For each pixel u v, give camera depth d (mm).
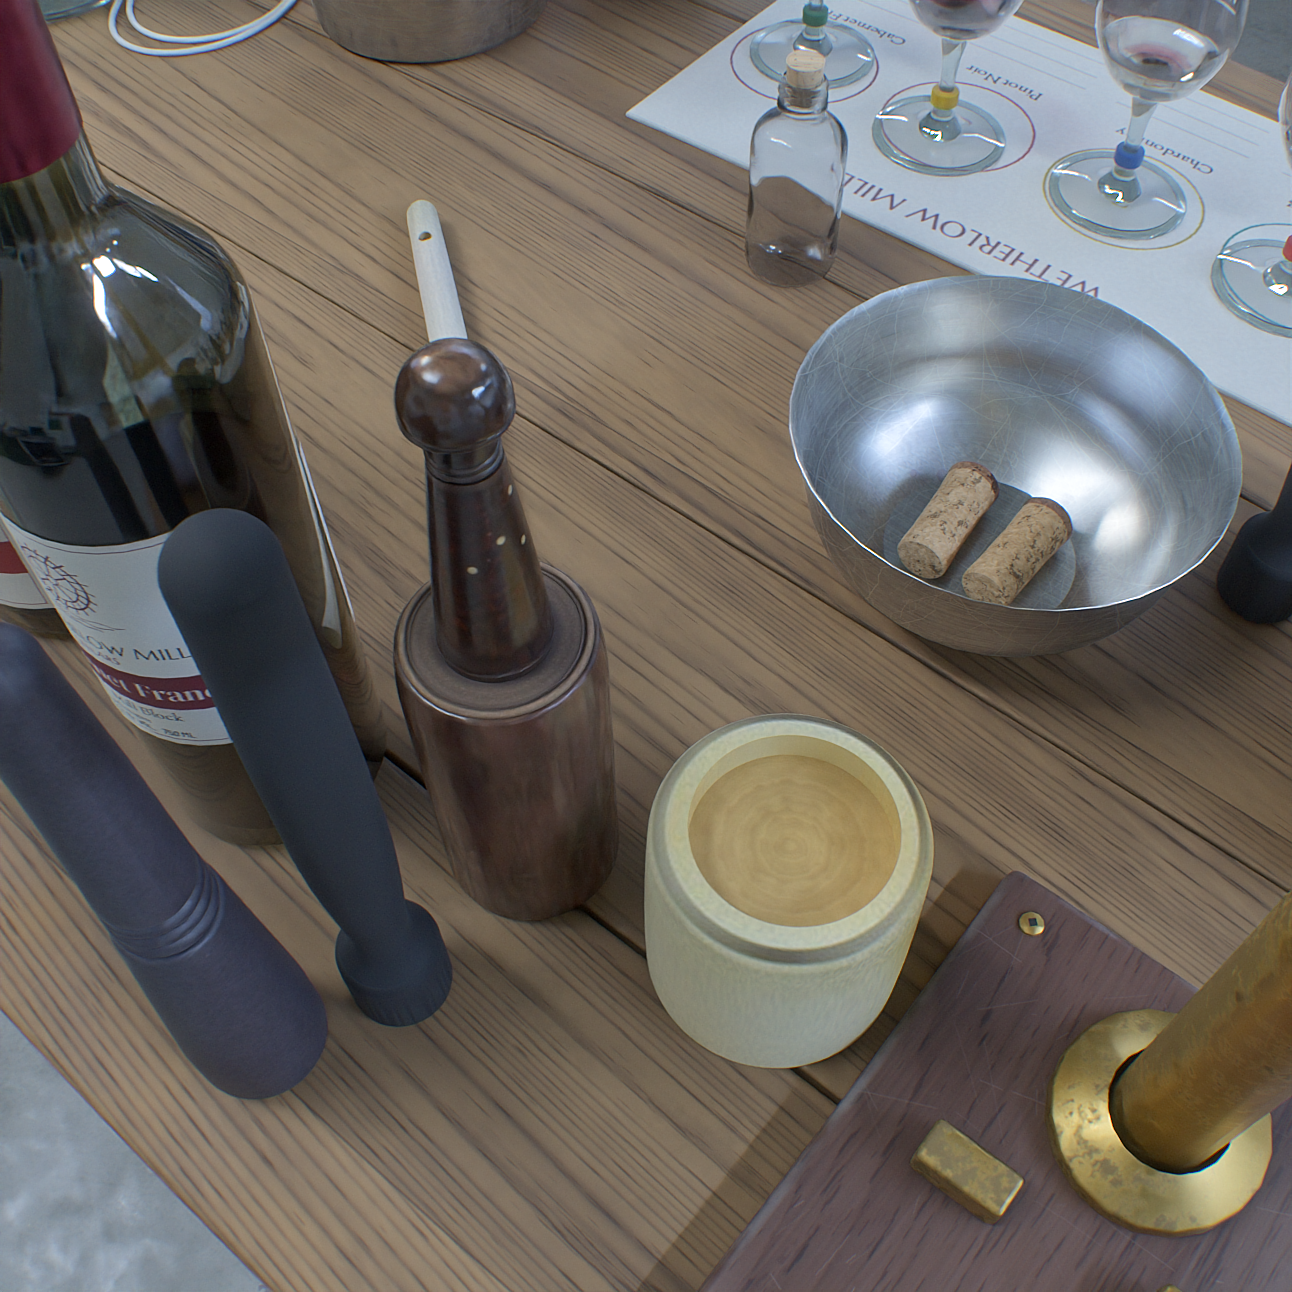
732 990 352
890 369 506
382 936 362
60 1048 403
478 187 633
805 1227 360
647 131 655
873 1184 366
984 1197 350
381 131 660
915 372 511
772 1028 366
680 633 486
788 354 565
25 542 318
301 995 375
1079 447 508
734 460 532
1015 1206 361
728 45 694
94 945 422
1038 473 514
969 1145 358
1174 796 445
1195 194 620
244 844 441
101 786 263
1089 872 430
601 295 588
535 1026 406
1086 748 456
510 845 378
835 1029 375
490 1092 394
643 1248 369
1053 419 512
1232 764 451
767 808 369
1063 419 511
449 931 423
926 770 453
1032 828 440
